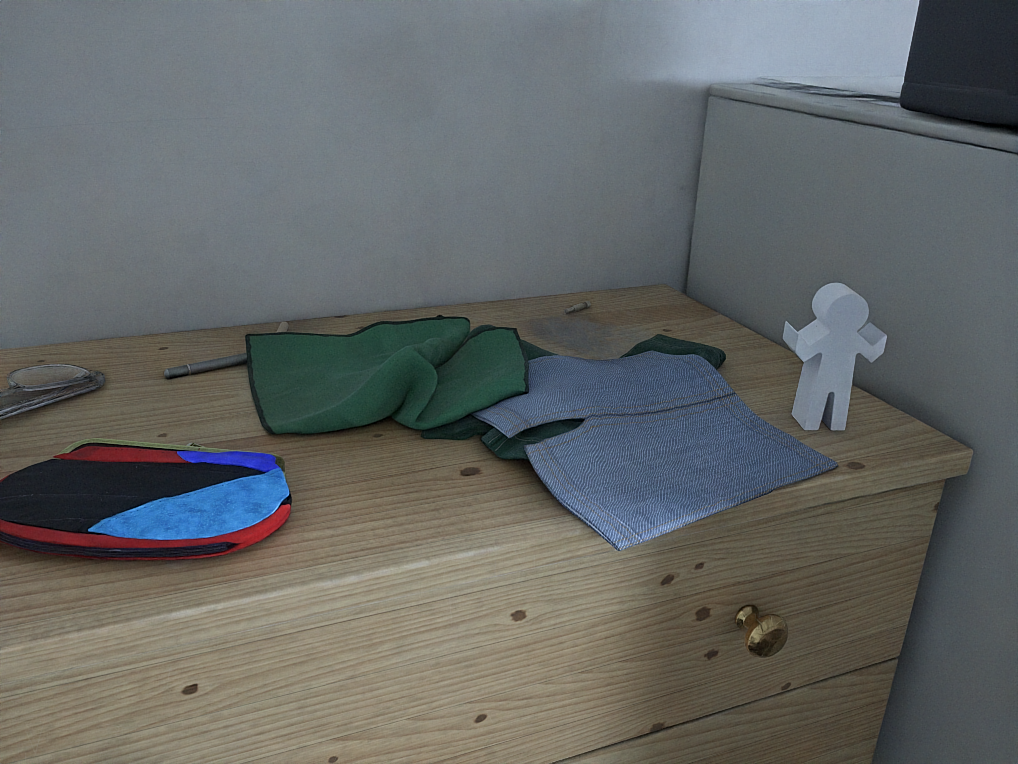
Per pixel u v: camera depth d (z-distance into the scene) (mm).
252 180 829
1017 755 698
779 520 631
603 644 610
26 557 506
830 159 804
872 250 771
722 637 655
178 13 755
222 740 519
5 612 462
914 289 735
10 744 468
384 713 559
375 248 900
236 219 837
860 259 786
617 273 1021
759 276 916
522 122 908
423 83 855
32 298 796
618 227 998
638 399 679
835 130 794
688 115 978
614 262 1014
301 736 540
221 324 869
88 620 458
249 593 483
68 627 453
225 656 498
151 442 637
